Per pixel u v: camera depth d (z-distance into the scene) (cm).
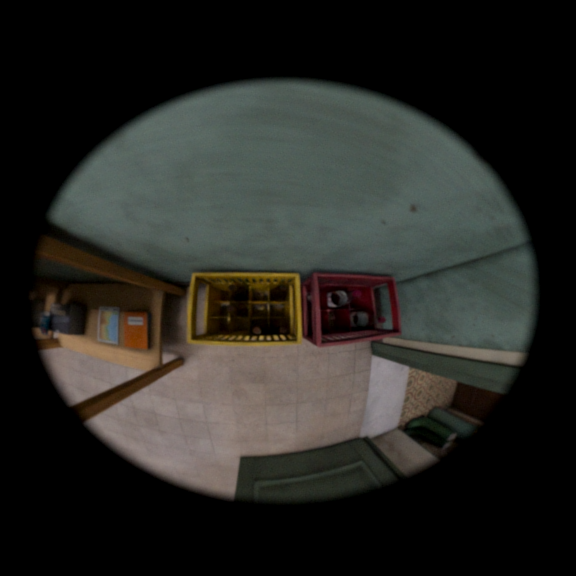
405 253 32.1
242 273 49.2
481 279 26.1
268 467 43.4
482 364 21.0
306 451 57.3
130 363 44.4
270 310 80.9
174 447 45.6
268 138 8.0
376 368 80.6
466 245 21.5
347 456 47.7
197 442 50.8
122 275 31.9
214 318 66.5
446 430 44.4
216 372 67.9
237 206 18.4
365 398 74.2
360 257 37.8
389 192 13.6
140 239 23.2
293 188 15.1
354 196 15.7
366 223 21.8
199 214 19.1
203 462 45.0
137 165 7.7
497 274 20.8
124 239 21.6
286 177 13.2
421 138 5.2
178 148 7.4
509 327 16.4
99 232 16.6
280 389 70.3
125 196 11.3
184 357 67.1
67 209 8.3
